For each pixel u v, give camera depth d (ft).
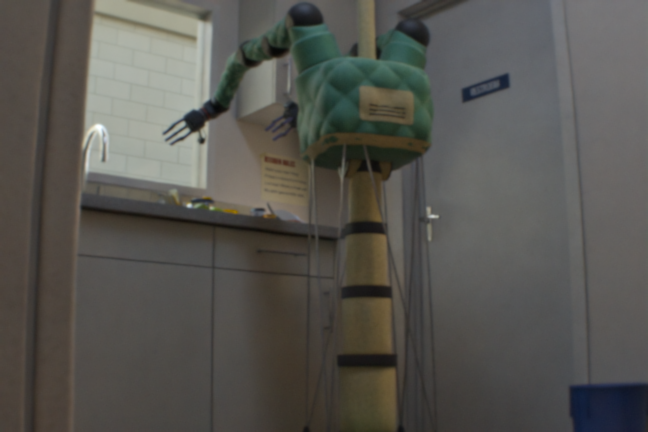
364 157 7.614
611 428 7.595
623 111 8.773
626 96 8.756
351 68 7.371
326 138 7.365
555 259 9.632
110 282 7.997
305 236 9.672
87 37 3.270
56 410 2.969
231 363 8.753
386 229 7.664
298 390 9.261
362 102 7.313
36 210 3.075
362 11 7.963
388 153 7.532
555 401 9.380
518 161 10.249
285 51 8.465
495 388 10.132
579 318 8.924
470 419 10.394
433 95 11.605
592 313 8.838
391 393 7.320
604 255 8.798
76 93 3.207
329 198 12.471
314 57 7.760
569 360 9.298
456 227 10.988
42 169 3.111
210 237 8.817
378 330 7.368
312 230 9.556
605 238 8.811
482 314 10.452
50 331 3.003
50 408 2.955
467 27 11.194
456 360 10.715
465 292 10.730
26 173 3.029
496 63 10.704
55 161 3.112
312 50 7.768
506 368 10.033
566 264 9.496
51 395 2.966
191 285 8.583
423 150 7.611
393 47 8.128
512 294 10.099
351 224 7.600
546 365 9.553
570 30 9.458
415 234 11.469
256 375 8.933
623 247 8.611
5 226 2.947
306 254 9.434
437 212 11.303
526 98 10.240
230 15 11.768
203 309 8.633
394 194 11.607
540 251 9.825
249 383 8.860
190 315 8.522
